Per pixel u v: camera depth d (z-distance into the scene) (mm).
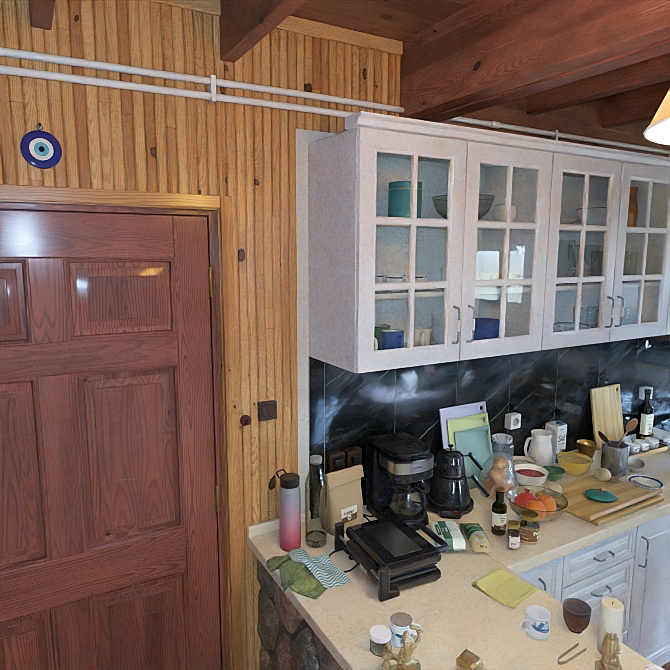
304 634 1725
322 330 1942
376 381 2217
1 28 1464
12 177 1520
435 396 2384
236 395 1914
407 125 1709
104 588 1844
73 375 1710
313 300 1986
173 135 1714
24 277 1613
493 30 1678
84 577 1807
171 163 1722
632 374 3090
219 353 1907
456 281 1910
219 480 1994
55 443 1710
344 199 1749
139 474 1855
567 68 1527
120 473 1823
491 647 1459
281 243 1945
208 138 1769
